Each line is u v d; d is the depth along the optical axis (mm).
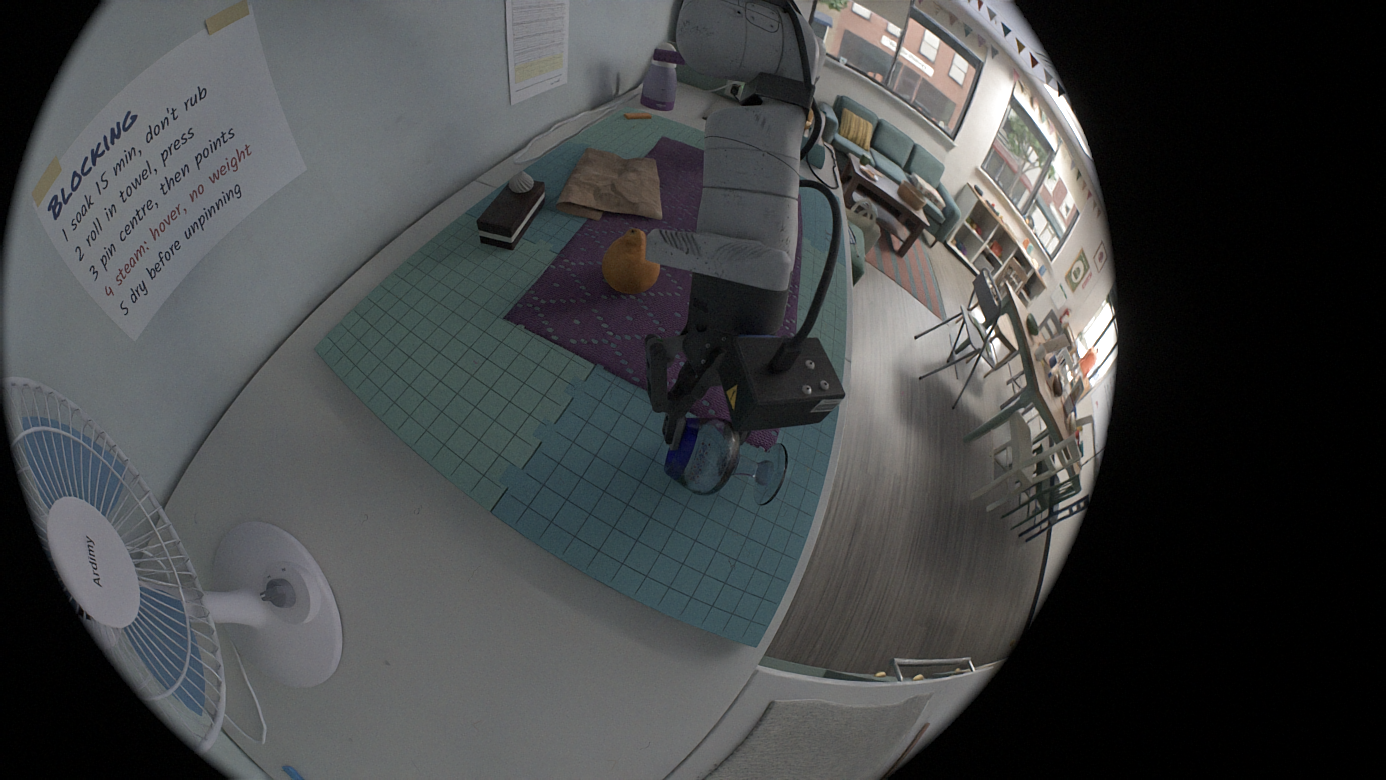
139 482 108
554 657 216
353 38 277
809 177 697
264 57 198
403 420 330
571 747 149
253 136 246
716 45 151
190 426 288
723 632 208
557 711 179
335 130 342
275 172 298
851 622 678
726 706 163
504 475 303
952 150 1677
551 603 249
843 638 642
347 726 129
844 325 405
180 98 137
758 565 243
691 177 591
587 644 224
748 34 139
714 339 238
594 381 360
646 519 279
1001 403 1095
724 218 195
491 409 341
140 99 90
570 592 256
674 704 176
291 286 397
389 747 123
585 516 282
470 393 350
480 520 294
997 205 1442
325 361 365
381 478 310
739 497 285
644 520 279
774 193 175
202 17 98
